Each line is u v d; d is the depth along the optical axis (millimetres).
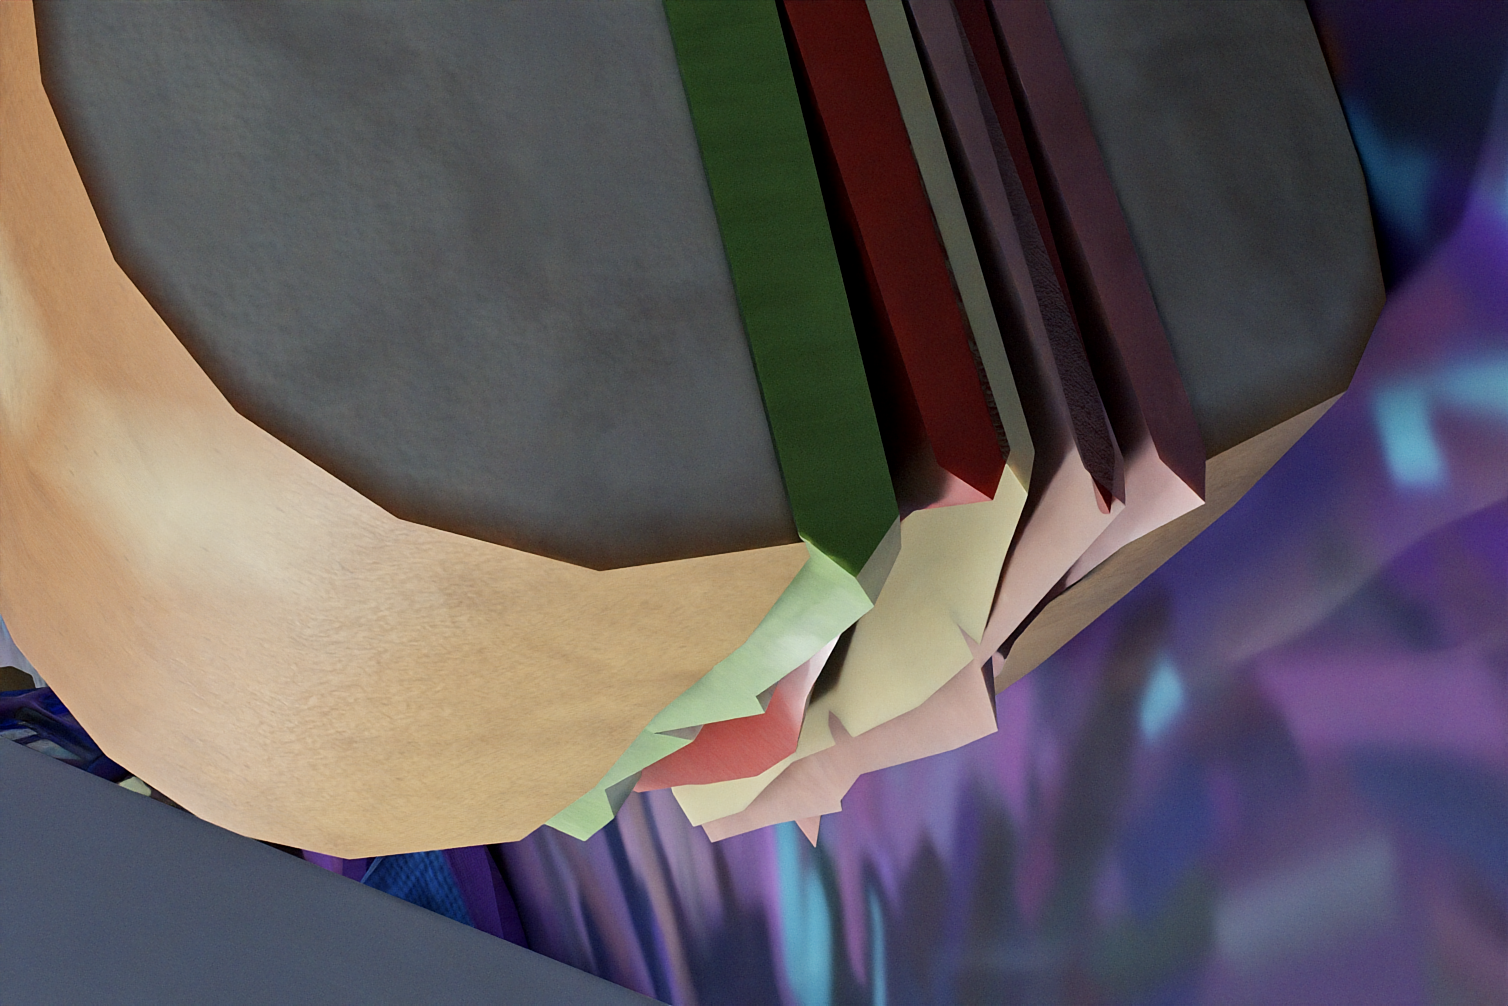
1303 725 232
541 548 193
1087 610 238
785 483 197
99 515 219
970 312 202
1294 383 206
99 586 229
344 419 192
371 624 209
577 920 391
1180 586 244
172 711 239
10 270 213
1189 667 245
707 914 350
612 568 193
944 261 202
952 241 203
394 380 194
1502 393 202
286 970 82
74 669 247
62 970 77
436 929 89
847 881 313
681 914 357
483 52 200
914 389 200
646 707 226
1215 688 242
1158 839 255
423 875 412
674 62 203
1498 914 213
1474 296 203
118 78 195
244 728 234
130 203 193
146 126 194
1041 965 278
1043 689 268
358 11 199
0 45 204
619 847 372
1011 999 285
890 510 197
